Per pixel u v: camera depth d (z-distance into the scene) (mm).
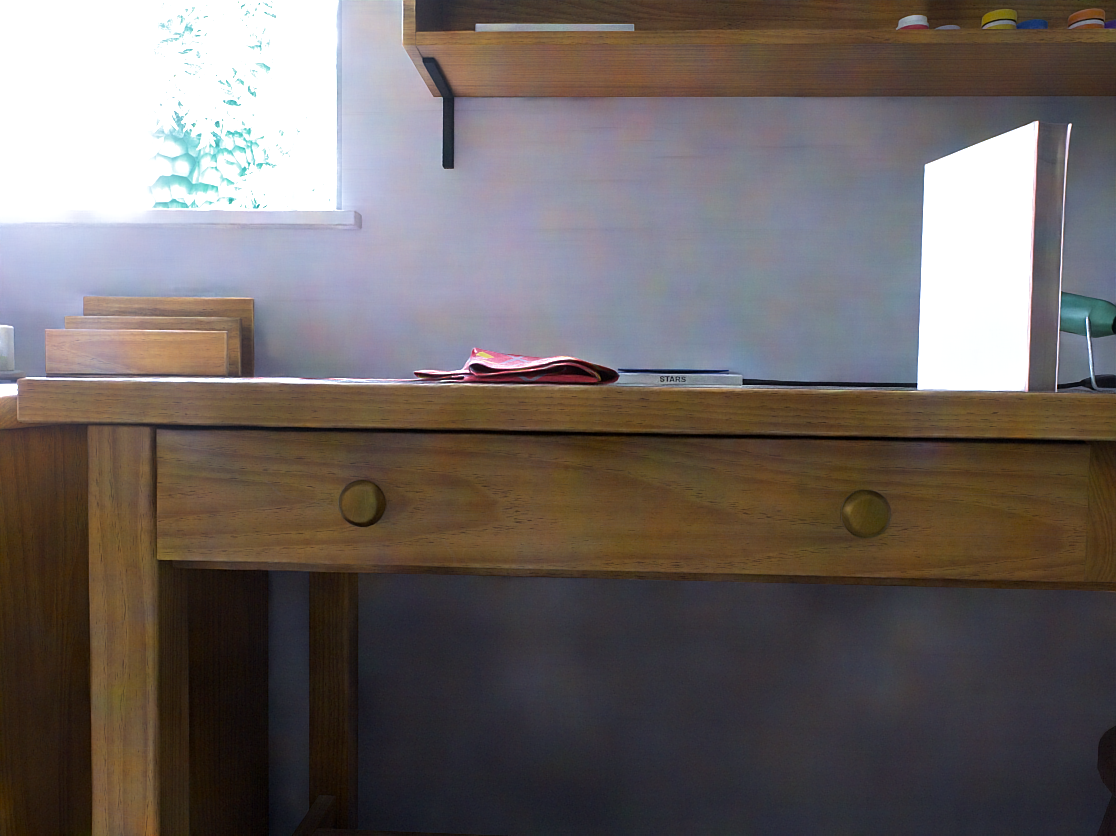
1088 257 1193
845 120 1201
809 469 627
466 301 1237
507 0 1186
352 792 1201
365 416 610
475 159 1227
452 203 1232
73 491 774
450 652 1262
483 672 1261
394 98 1229
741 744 1247
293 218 1208
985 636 1224
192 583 1004
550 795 1264
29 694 719
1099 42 987
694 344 1225
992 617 1222
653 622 1245
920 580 657
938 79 1114
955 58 1041
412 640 1264
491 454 638
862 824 1244
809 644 1236
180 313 1181
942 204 698
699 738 1250
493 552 641
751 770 1249
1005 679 1225
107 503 658
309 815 1122
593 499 636
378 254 1240
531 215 1227
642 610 1245
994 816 1235
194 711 1014
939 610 1225
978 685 1227
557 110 1219
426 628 1262
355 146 1235
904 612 1228
